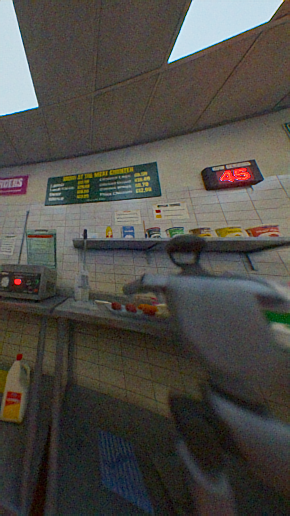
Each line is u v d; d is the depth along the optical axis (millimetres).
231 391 428
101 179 1756
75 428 813
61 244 1584
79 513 566
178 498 638
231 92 1420
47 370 1209
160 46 1188
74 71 1301
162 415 982
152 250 1338
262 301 464
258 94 1442
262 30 1152
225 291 466
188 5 1058
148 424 904
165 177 1575
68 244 1563
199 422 433
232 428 405
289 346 558
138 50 1202
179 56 1223
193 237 547
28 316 1392
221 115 1567
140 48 1194
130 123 1619
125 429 850
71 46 1195
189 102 1465
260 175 1317
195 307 479
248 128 1552
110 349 1156
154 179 1580
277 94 1450
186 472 458
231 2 1059
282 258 1142
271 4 1076
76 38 1164
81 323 1262
